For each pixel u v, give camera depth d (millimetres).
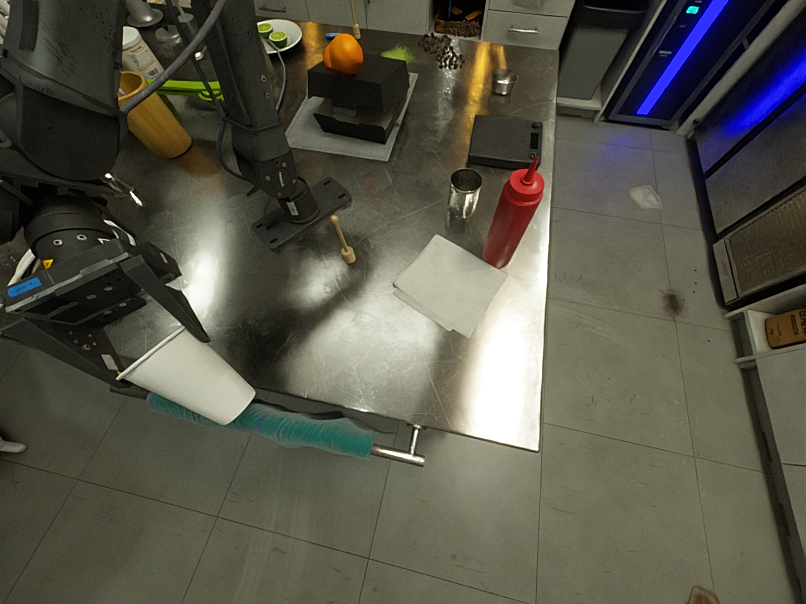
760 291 1257
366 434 431
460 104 698
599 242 1596
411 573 1043
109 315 312
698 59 1592
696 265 1535
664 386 1293
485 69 752
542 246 537
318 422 441
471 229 554
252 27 321
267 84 364
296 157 632
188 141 639
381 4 1645
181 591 1028
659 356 1346
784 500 1106
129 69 700
